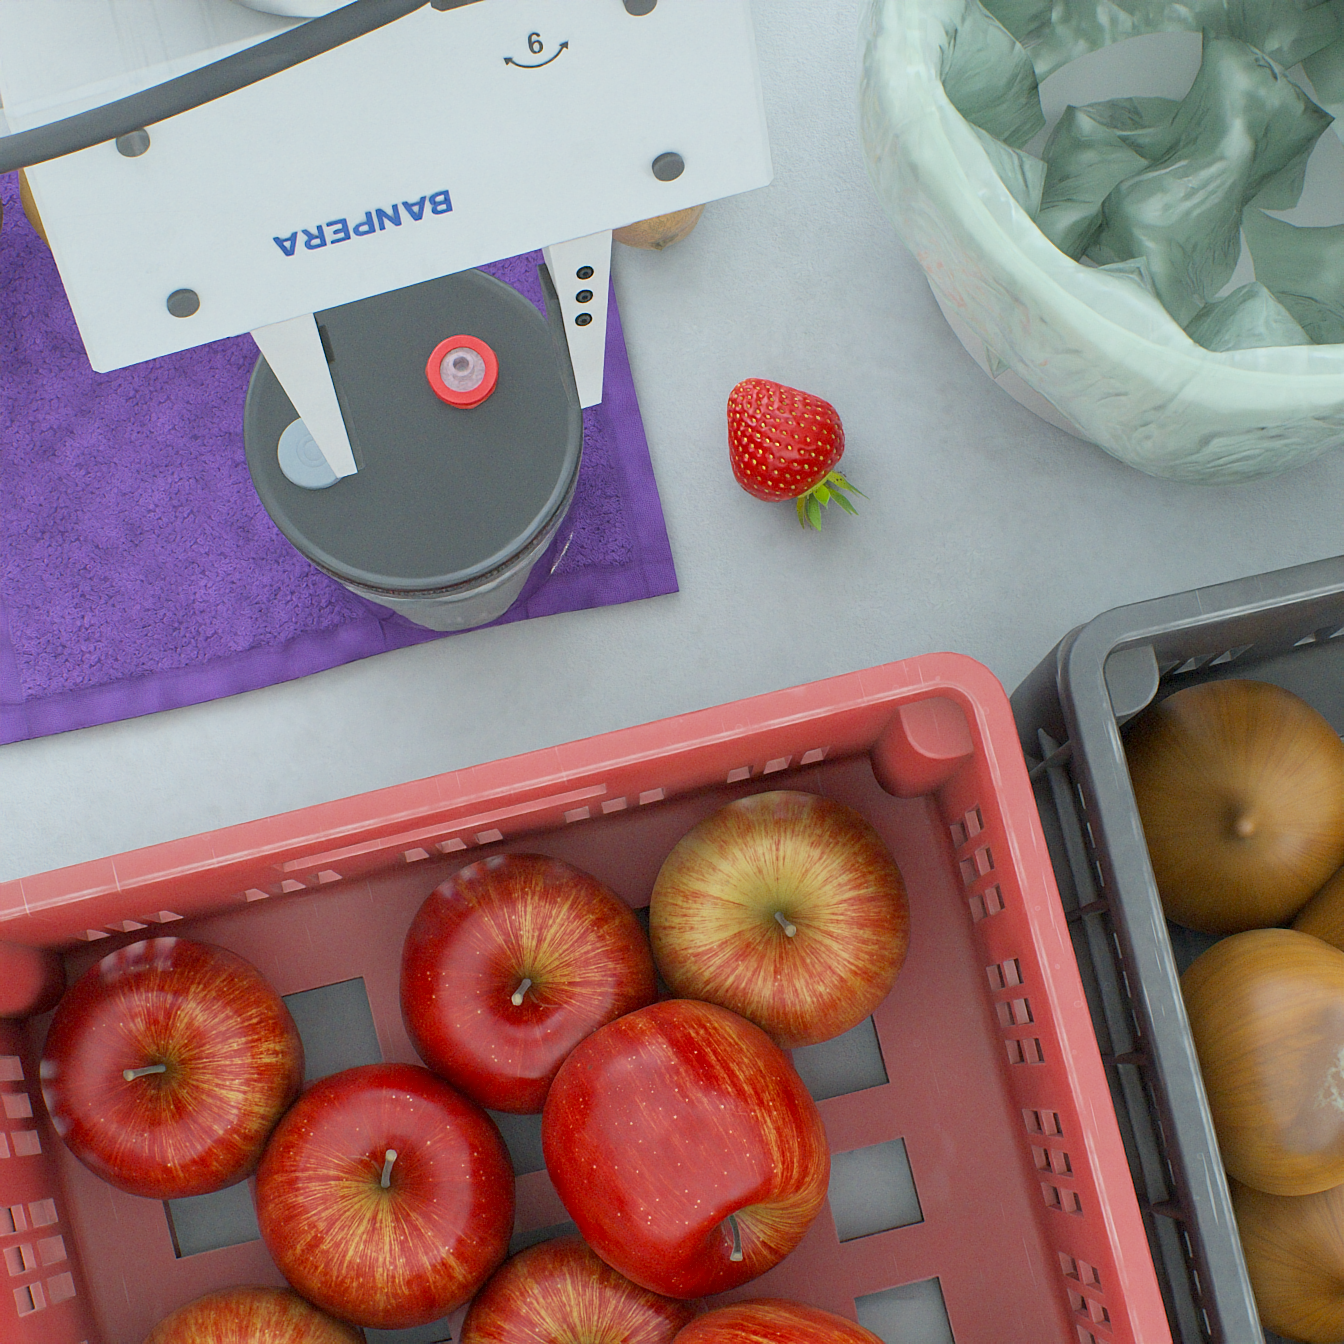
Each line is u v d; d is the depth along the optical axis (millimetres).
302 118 634
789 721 919
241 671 1086
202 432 1094
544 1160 1075
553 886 1010
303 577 1089
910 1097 1066
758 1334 963
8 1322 924
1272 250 1103
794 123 1110
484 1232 998
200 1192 1020
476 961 1005
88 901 914
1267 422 986
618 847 1073
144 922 1029
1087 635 922
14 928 940
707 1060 976
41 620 1087
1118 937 936
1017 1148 1064
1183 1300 989
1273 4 1111
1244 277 1102
